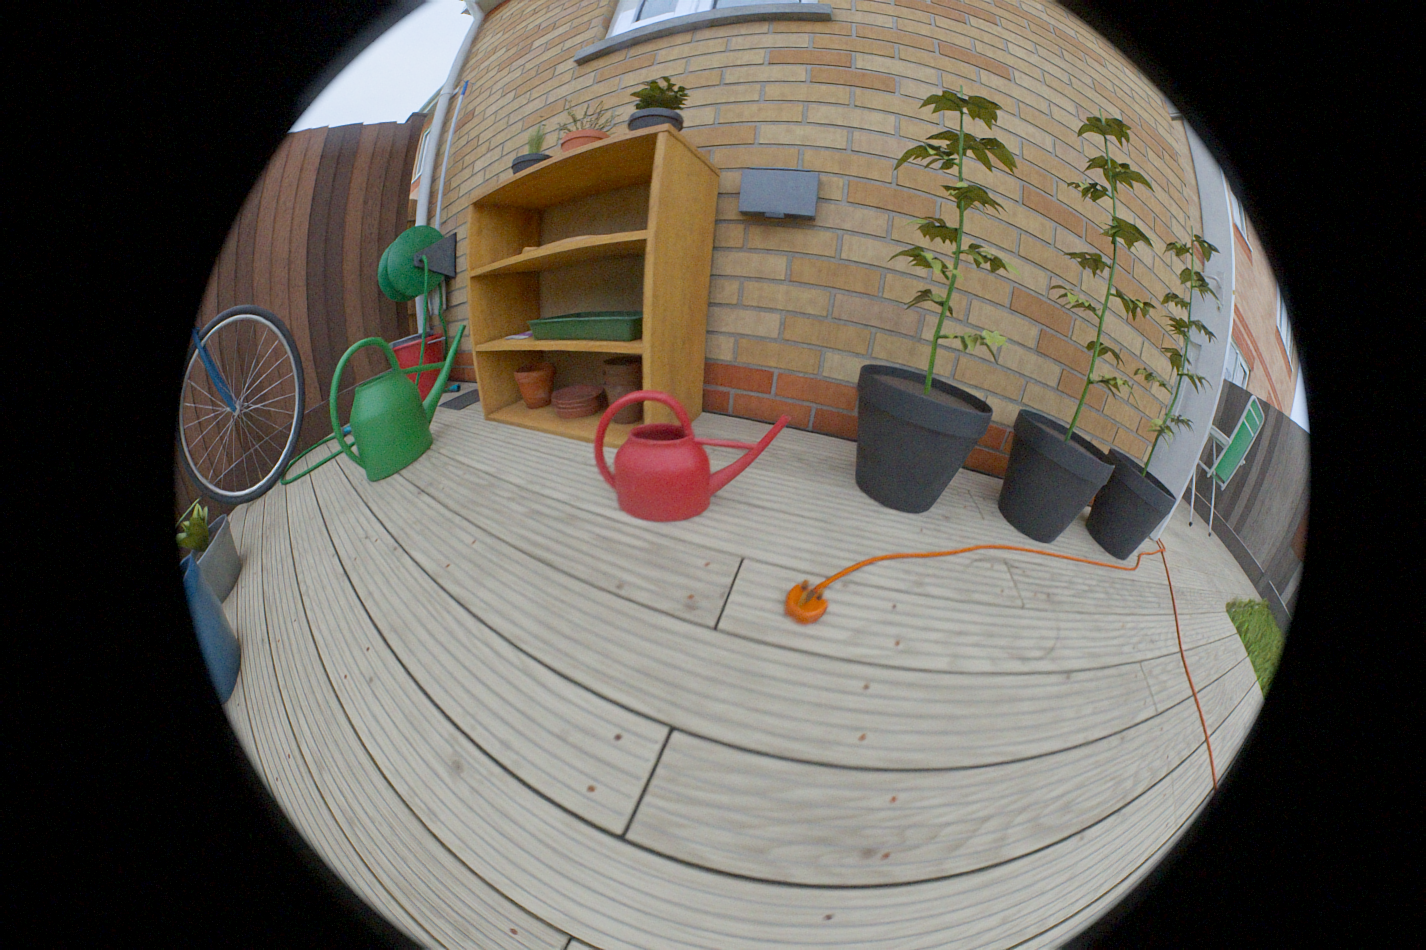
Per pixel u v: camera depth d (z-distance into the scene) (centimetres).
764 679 29.4
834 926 6.5
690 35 29.7
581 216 66.1
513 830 10.8
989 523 56.0
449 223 73.9
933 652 31.7
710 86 42.0
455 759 14.1
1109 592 35.8
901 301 63.3
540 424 72.8
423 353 78.3
